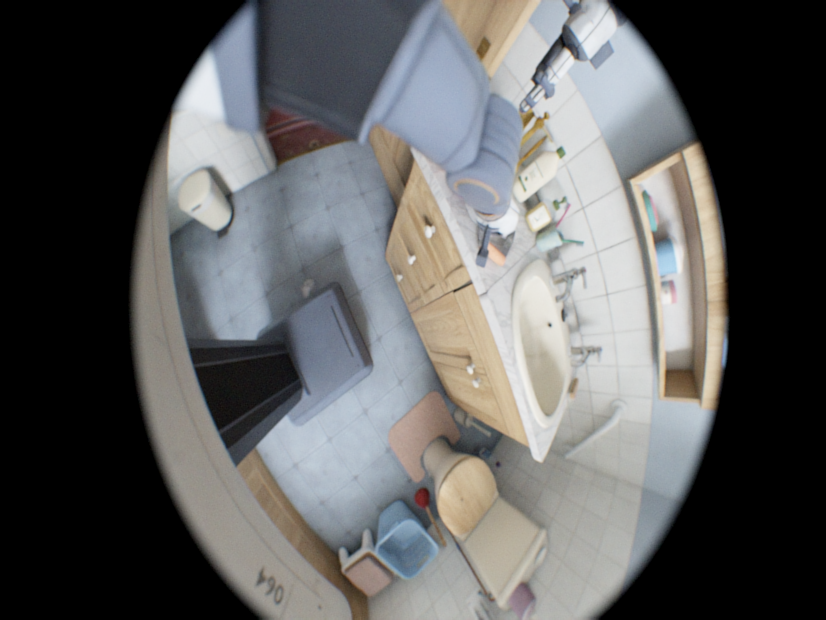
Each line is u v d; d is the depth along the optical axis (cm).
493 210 16.8
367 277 110.5
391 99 5.4
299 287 89.9
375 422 99.2
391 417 104.2
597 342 53.2
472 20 29.8
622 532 32.6
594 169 35.1
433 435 113.5
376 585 59.6
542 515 67.5
